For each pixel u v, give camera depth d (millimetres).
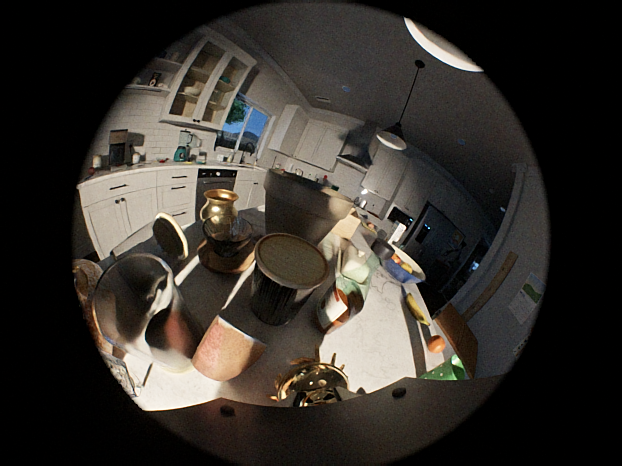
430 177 1903
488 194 1137
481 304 594
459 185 1951
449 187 1767
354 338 225
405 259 639
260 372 121
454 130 828
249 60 563
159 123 477
